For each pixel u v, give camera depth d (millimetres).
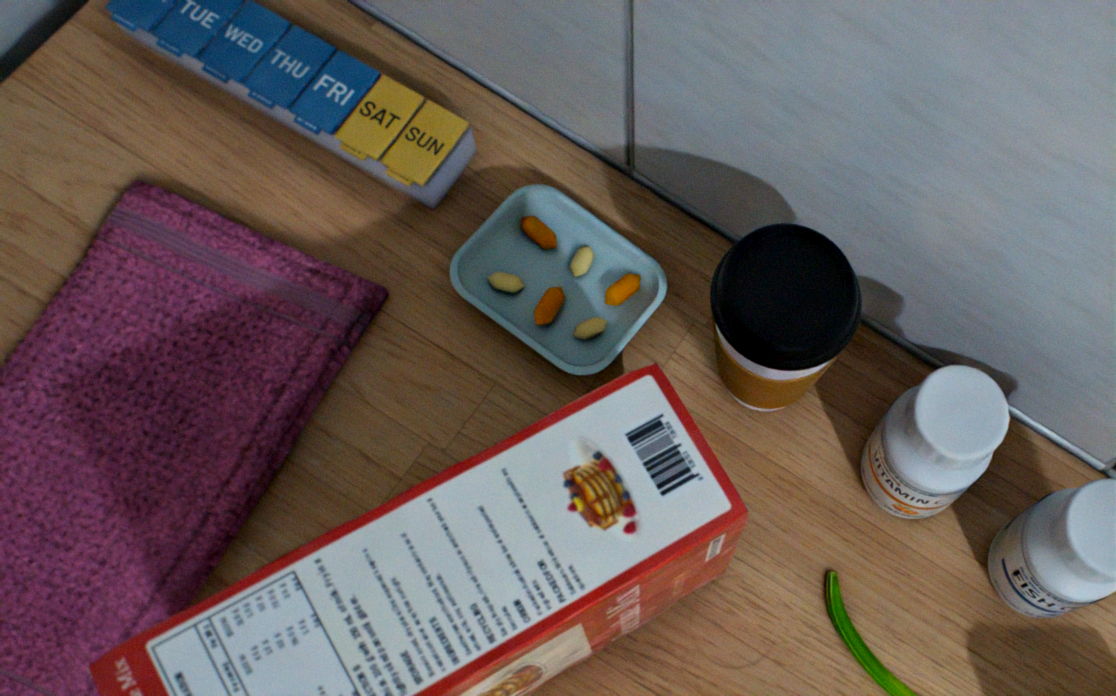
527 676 442
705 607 532
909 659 540
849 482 561
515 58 556
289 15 587
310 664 367
